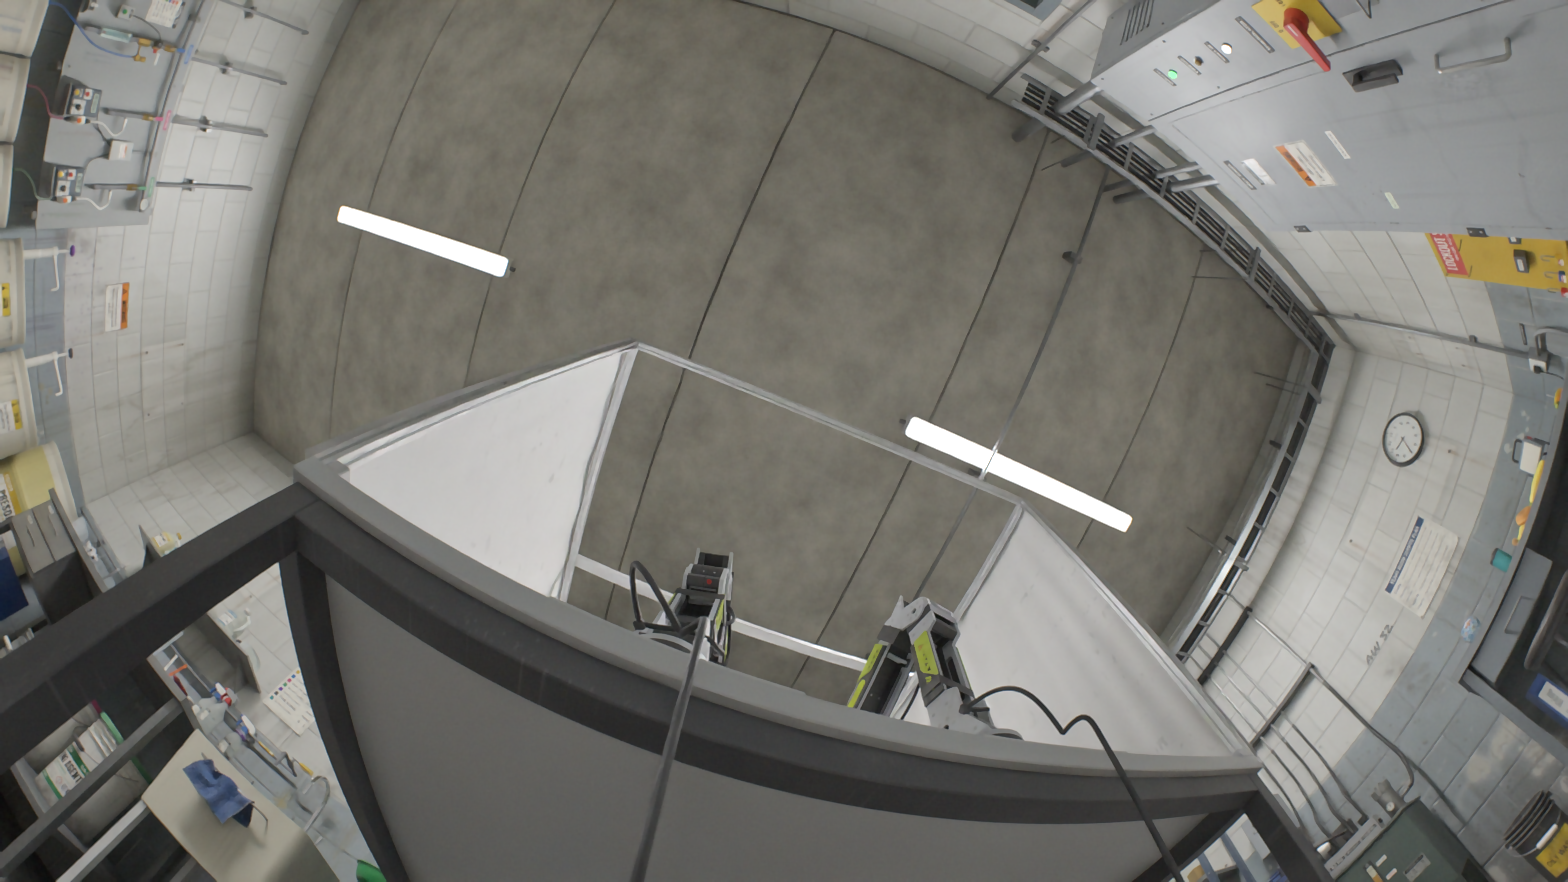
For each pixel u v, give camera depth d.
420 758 0.373
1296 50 0.487
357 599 0.319
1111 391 2.485
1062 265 2.319
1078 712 0.854
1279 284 1.816
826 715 0.344
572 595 2.814
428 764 0.375
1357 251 1.167
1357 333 1.667
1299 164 0.812
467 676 0.333
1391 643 1.143
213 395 2.014
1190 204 1.746
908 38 1.872
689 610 0.721
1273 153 0.867
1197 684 0.612
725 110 2.139
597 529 2.698
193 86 0.873
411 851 0.456
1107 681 0.822
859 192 2.250
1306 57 0.480
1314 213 0.937
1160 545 2.735
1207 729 0.541
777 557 2.729
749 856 0.389
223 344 2.005
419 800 0.401
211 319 1.815
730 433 2.555
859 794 0.311
